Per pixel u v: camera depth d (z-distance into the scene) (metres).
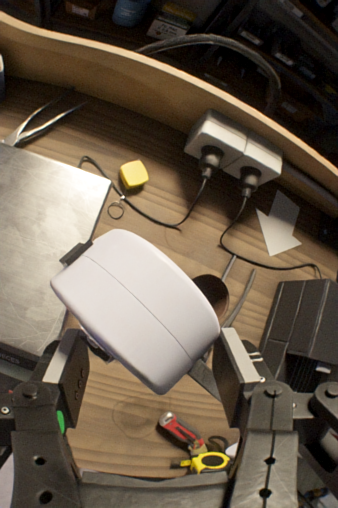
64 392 0.078
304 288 0.466
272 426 0.060
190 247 0.488
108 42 1.454
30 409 0.062
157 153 0.484
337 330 0.420
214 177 0.518
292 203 0.580
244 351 0.096
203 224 0.501
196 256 0.491
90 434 0.398
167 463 0.435
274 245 0.550
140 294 0.085
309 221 0.595
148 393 0.440
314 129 1.703
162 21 1.239
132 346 0.081
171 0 1.321
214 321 0.095
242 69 1.604
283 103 1.630
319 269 0.594
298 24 1.239
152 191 0.474
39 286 0.298
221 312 0.417
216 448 0.471
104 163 0.450
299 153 0.451
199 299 0.090
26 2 1.158
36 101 0.415
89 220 0.324
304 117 1.683
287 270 0.558
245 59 1.612
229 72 1.598
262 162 0.438
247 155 0.430
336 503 1.031
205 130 0.407
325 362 0.409
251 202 0.542
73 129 0.436
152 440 0.432
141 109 0.465
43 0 1.195
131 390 0.431
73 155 0.434
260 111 1.797
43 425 0.058
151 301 0.085
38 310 0.295
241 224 0.528
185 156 0.502
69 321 0.411
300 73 1.320
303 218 0.589
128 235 0.097
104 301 0.084
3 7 1.216
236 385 0.083
